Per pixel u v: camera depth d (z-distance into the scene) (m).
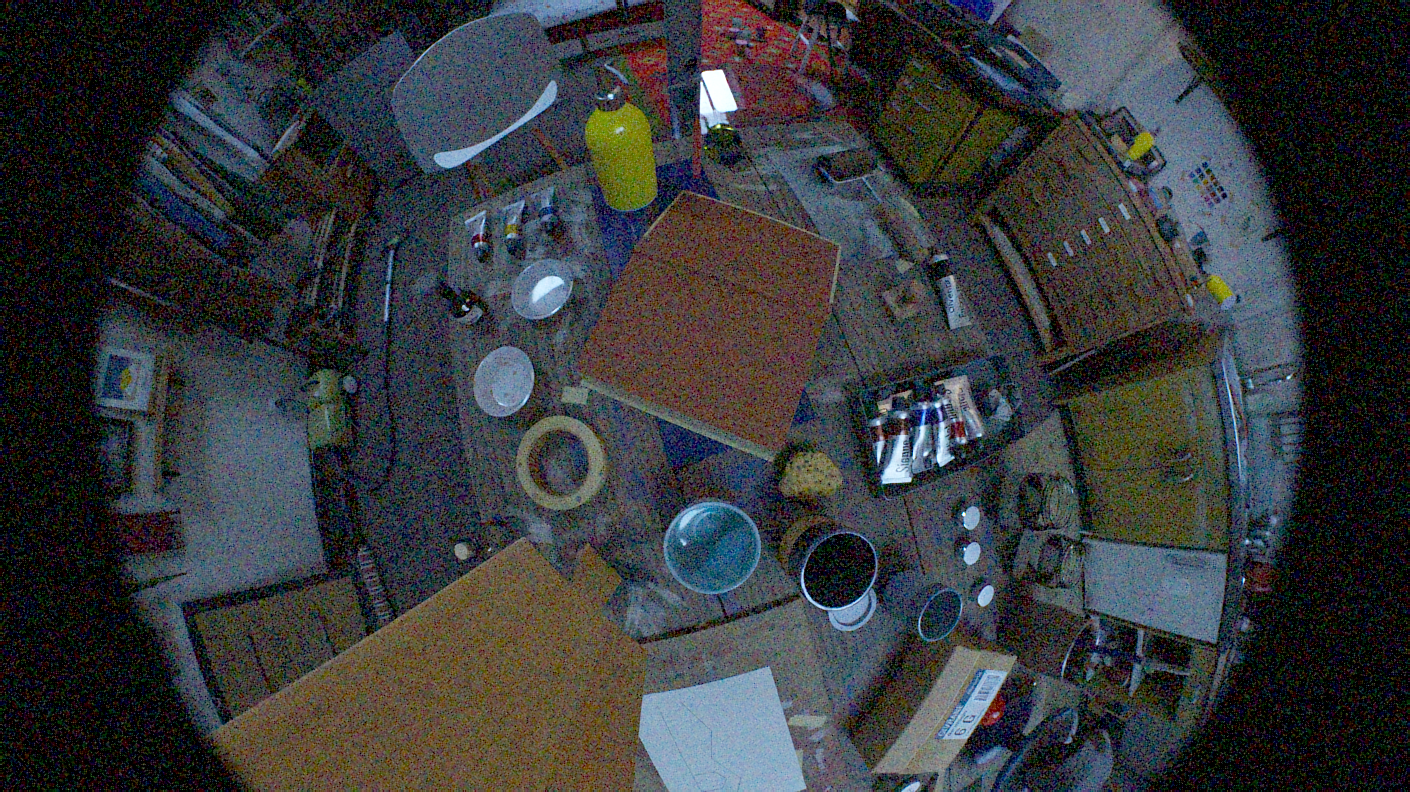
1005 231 1.191
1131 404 0.696
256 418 0.677
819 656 0.305
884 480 0.328
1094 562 0.877
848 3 1.249
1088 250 0.744
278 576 0.573
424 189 1.334
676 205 0.393
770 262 0.360
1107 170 0.517
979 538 0.332
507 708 0.098
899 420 0.321
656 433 0.355
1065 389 1.169
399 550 0.970
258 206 0.508
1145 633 0.496
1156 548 0.532
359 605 0.855
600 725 0.127
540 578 0.211
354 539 0.905
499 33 0.458
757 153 0.441
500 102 0.649
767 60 1.589
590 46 1.553
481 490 0.336
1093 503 0.919
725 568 0.299
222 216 0.332
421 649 0.089
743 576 0.262
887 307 0.383
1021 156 1.136
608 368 0.326
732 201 0.419
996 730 0.243
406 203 1.317
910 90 0.981
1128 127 0.432
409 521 0.999
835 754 0.262
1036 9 0.485
